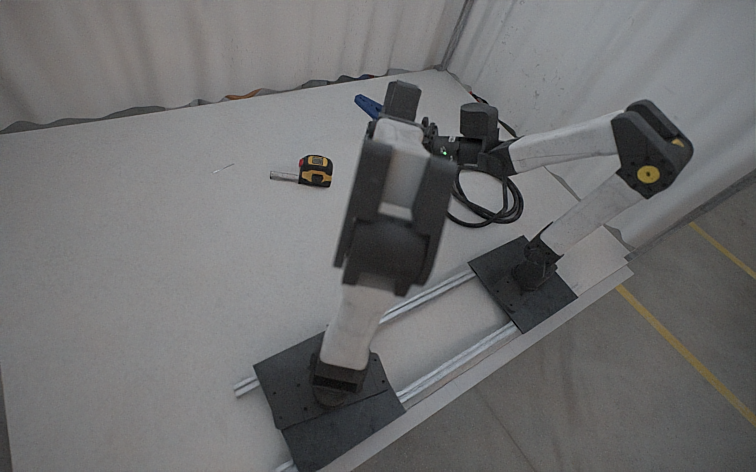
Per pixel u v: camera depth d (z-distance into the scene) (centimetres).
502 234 96.4
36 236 70.2
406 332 75.4
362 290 37.5
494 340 76.3
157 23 80.3
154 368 62.0
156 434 57.0
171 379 61.6
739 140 79.8
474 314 81.2
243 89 103.7
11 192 74.1
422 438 139.6
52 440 54.1
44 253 68.7
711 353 192.1
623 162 54.9
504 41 115.8
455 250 90.1
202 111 98.2
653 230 98.8
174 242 75.5
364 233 33.2
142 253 72.7
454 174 33.6
